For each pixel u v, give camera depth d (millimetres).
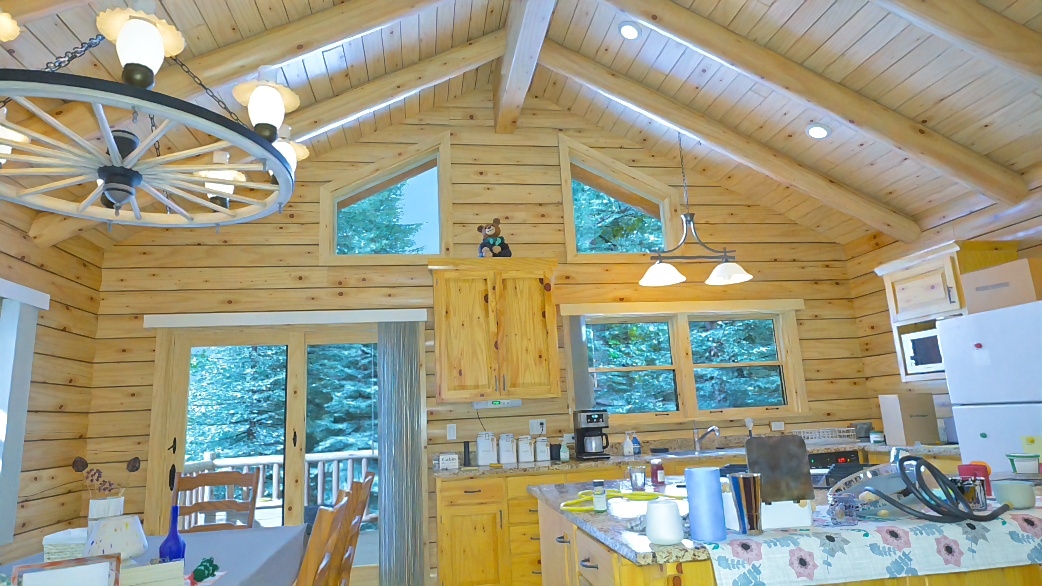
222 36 3182
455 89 5042
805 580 1426
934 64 3416
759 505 1543
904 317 4184
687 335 5036
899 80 3610
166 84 3107
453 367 4380
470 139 5124
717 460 4273
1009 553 1529
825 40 3566
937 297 3916
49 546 2193
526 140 5201
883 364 5016
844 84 3807
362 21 3384
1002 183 3814
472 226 4971
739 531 1557
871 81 3705
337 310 4671
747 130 4586
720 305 5003
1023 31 2941
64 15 2608
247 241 4666
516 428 4678
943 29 2994
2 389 3221
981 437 3293
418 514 4314
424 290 4797
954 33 2991
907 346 4203
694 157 5188
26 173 2019
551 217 5088
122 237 4487
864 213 4637
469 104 5197
